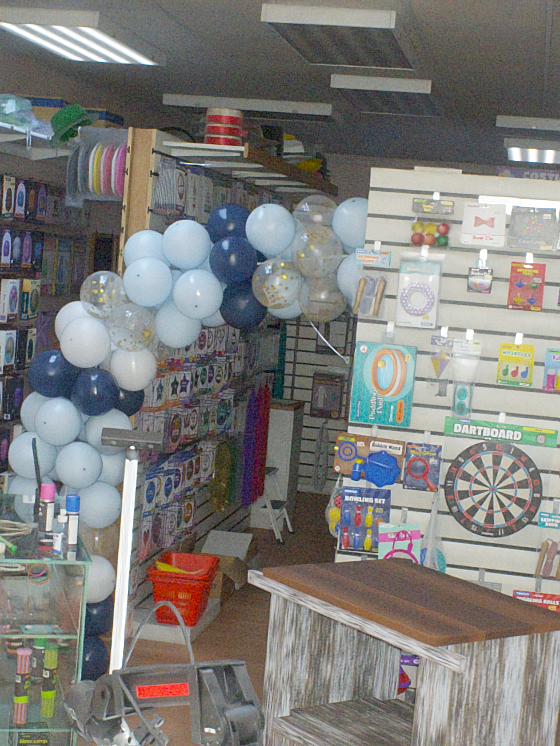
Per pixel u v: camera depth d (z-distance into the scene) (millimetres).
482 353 5109
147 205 6128
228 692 2008
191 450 7133
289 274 5594
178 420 6745
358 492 5146
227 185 7344
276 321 8929
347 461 5134
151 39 7351
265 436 8642
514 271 4940
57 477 5812
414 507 5196
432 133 11062
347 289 5343
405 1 5718
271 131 7220
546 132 9583
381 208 5142
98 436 5575
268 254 5493
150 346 6190
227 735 1940
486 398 5118
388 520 5140
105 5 6422
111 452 5618
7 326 8407
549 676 3705
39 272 8717
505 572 5162
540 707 3699
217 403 6983
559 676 3729
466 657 3353
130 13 6586
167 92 9767
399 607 3692
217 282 5434
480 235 4950
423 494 5186
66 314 5674
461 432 5098
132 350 5504
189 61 8080
